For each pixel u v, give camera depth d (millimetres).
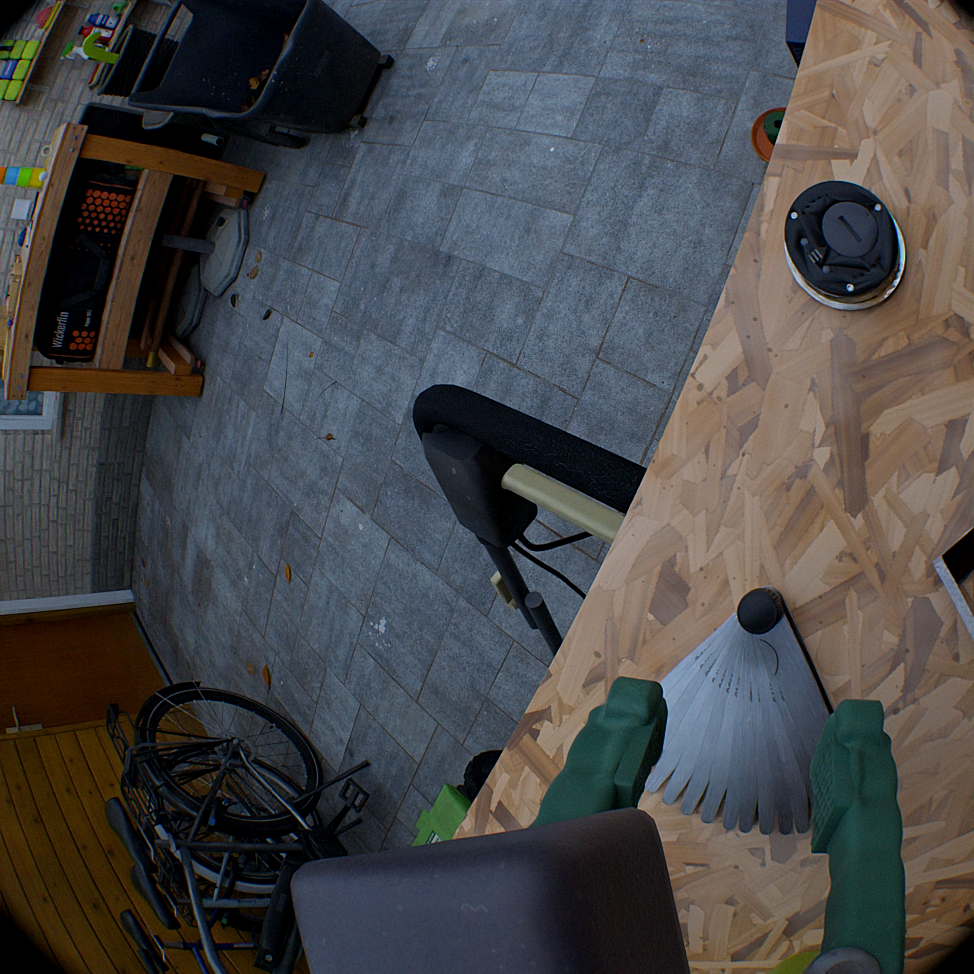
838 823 115
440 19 1640
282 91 1501
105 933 1422
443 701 1656
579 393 1369
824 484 196
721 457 222
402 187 1732
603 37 1268
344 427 1899
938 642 165
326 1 2122
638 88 1224
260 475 2246
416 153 1696
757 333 211
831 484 195
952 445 164
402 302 1727
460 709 1616
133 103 1512
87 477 2940
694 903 220
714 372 223
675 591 235
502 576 695
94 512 3065
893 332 176
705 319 1174
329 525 1959
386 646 1799
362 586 1860
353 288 1874
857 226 169
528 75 1424
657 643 239
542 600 723
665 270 1224
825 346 194
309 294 2033
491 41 1502
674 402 1226
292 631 2137
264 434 2221
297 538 2086
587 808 131
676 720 229
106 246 1991
